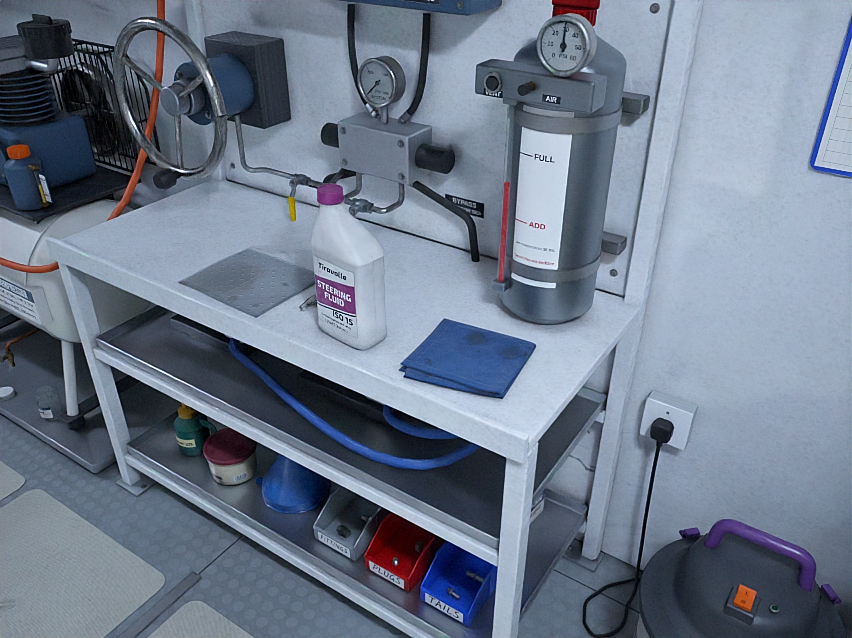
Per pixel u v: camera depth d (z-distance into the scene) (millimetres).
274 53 1416
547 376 1061
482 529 1122
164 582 1518
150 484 1752
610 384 1334
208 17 1514
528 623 1442
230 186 1676
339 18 1331
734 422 1267
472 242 1347
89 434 1887
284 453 1295
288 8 1386
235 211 1557
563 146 1002
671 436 1293
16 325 2328
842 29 929
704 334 1225
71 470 1798
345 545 1424
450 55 1237
